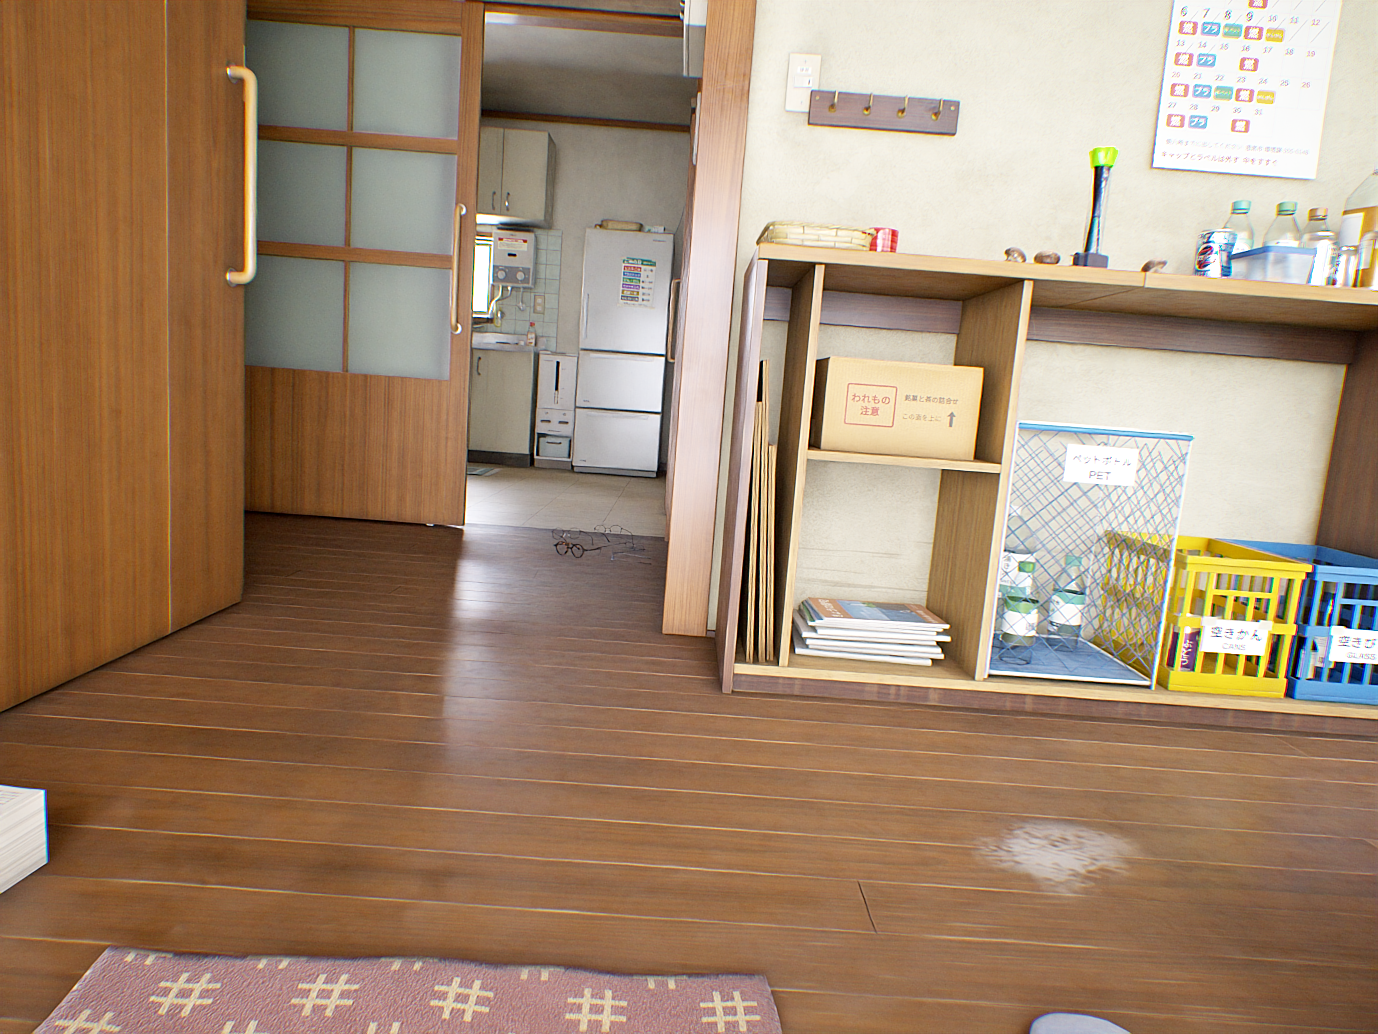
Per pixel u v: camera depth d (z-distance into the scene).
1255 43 2.139
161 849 1.139
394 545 3.263
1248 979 1.037
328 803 1.292
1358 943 1.129
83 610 1.695
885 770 1.560
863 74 2.154
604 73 5.845
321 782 1.356
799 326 1.982
